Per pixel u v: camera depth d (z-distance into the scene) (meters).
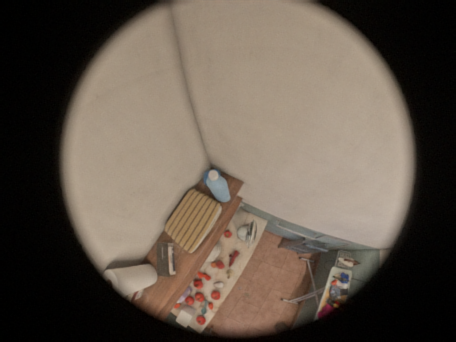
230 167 0.566
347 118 0.153
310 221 0.598
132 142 0.214
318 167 0.287
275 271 1.198
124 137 0.188
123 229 0.217
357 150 0.178
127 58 0.109
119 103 0.146
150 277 0.227
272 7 0.074
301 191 0.416
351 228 0.409
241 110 0.289
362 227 0.343
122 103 0.152
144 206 0.300
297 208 0.545
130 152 0.217
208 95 0.297
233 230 1.003
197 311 0.414
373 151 0.148
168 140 0.332
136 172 0.250
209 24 0.129
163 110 0.269
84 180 0.107
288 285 0.996
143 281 0.187
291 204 0.543
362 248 0.546
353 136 0.166
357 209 0.291
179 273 0.293
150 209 0.329
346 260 0.557
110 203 0.176
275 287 1.006
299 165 0.325
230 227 1.024
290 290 0.928
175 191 0.448
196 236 0.368
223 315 0.700
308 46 0.105
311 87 0.159
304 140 0.256
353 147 0.181
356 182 0.229
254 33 0.125
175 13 0.109
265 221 1.053
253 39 0.136
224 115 0.332
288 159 0.333
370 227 0.302
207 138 0.475
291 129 0.255
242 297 0.928
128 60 0.113
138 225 0.279
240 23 0.115
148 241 0.332
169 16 0.110
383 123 0.102
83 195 0.104
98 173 0.140
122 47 0.086
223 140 0.430
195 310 0.414
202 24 0.130
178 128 0.353
